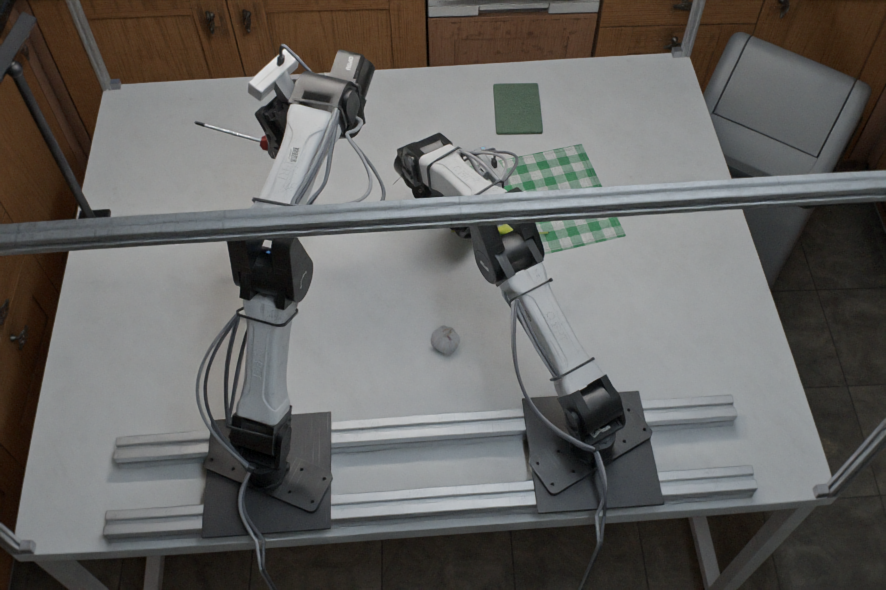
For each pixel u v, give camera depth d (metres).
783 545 2.234
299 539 1.383
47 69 2.369
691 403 1.459
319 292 1.643
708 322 1.596
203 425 1.491
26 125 2.273
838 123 2.002
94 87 2.430
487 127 1.881
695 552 2.228
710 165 1.811
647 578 2.193
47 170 2.399
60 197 2.481
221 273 1.670
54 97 2.438
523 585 2.187
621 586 2.183
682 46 1.985
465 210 0.743
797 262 2.737
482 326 1.596
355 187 1.789
